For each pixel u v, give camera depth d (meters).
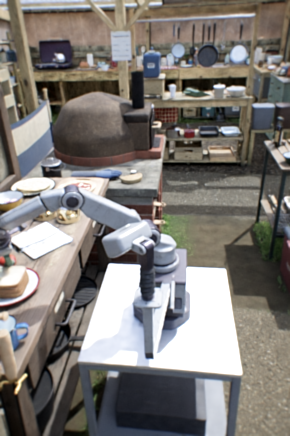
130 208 2.237
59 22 6.693
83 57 6.892
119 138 2.454
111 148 2.456
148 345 0.849
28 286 1.252
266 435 1.661
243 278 2.617
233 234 3.145
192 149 4.521
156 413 1.424
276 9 6.259
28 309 1.155
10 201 1.842
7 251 1.173
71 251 1.435
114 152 2.477
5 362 0.769
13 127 2.381
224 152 4.790
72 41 6.815
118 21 3.849
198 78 6.849
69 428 1.712
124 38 3.915
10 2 2.594
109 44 6.772
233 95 4.198
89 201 1.106
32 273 1.293
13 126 2.381
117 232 0.761
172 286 1.201
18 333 1.069
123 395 1.494
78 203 1.088
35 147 2.733
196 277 1.573
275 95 5.008
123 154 2.514
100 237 2.192
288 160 2.475
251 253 2.887
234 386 1.180
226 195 3.830
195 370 1.168
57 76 6.455
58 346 1.795
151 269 0.748
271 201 3.154
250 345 2.094
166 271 1.257
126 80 4.113
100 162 2.475
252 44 4.042
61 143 2.524
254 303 2.391
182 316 1.298
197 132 4.691
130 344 1.264
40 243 1.483
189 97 4.296
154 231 1.200
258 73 5.625
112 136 2.433
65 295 1.370
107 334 1.307
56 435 1.428
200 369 1.169
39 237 1.509
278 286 2.533
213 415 1.516
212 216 3.440
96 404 1.808
